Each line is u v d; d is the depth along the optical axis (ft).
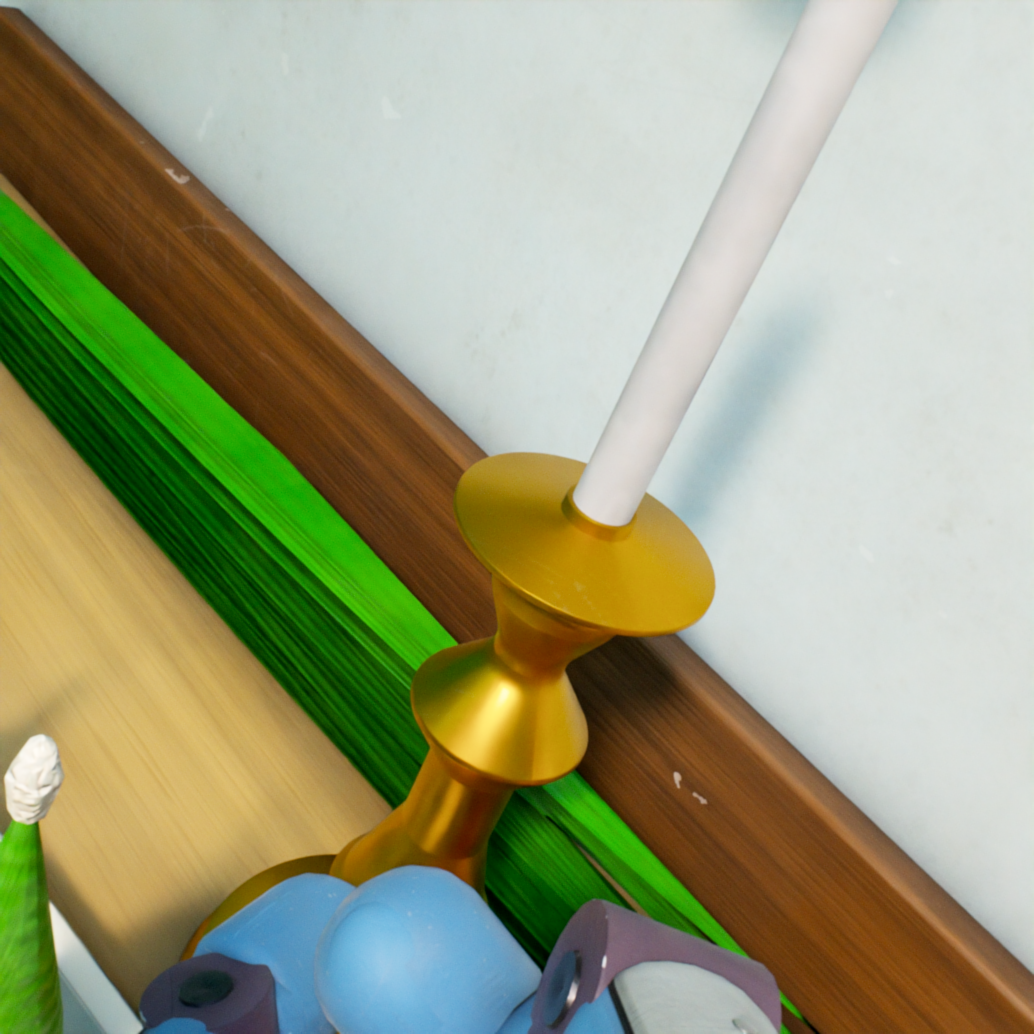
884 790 1.101
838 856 1.084
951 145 0.956
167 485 1.337
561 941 0.401
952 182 0.960
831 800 1.102
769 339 1.100
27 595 1.278
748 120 1.075
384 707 1.191
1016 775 1.012
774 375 1.103
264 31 1.517
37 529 1.360
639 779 1.233
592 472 0.712
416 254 1.399
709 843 1.185
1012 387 0.957
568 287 1.252
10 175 1.938
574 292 1.247
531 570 0.692
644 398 0.676
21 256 1.551
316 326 1.466
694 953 0.374
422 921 0.430
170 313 1.685
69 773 1.125
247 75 1.557
